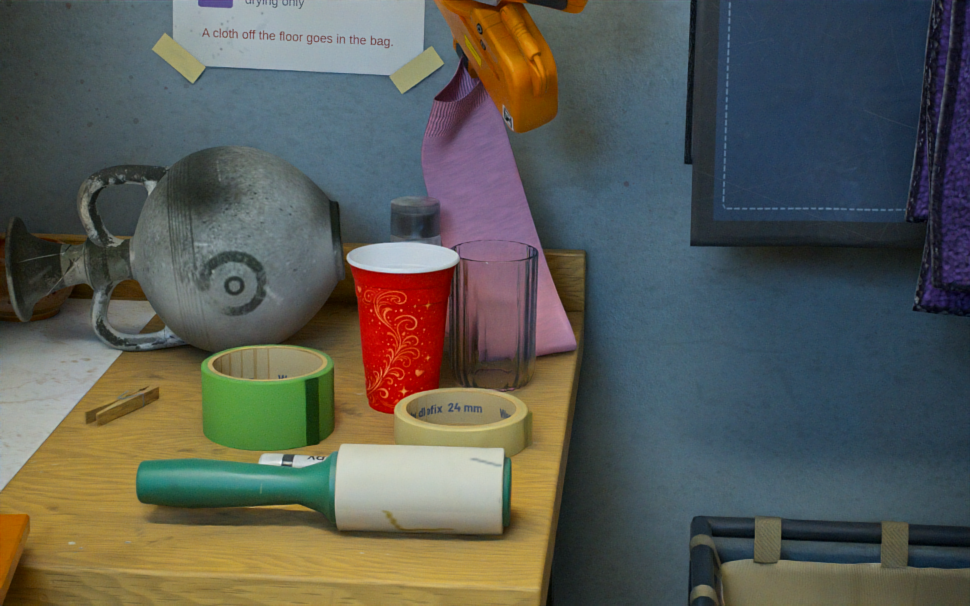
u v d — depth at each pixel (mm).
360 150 1774
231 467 1281
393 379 1490
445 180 1621
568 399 1540
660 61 1732
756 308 1780
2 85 1787
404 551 1257
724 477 1822
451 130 1598
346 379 1580
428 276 1465
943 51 1410
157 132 1786
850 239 1579
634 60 1734
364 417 1495
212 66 1767
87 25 1767
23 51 1778
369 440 1448
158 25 1762
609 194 1765
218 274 1551
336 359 1628
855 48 1541
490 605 1212
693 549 1735
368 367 1499
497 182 1630
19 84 1786
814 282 1769
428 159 1608
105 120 1787
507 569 1232
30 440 1439
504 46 1472
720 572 1769
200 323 1574
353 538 1276
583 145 1756
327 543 1268
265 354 1492
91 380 1569
